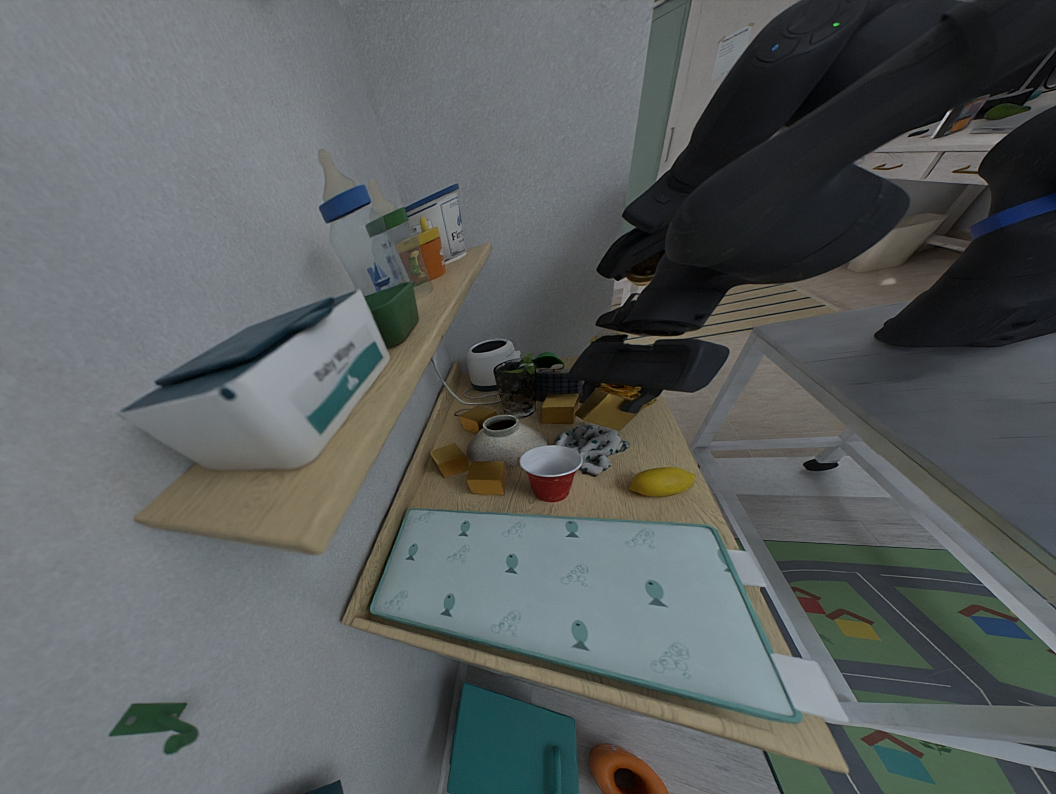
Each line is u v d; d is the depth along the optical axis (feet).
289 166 1.216
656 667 0.933
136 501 0.746
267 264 1.111
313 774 1.270
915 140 4.750
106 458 0.698
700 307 1.218
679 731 2.532
